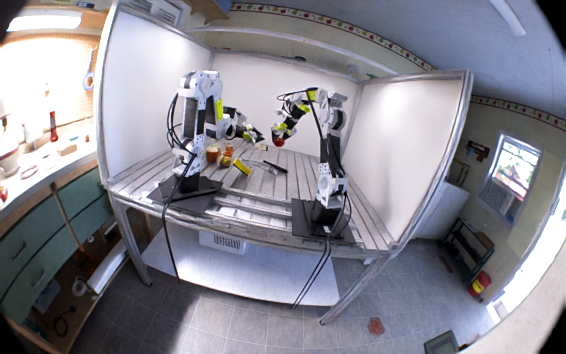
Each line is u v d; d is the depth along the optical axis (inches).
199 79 17.65
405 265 60.46
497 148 48.31
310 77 49.65
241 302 38.73
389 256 24.28
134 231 41.18
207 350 24.71
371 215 31.85
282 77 49.99
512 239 29.76
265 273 39.37
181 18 46.53
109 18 9.54
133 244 27.64
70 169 14.57
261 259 43.08
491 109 50.19
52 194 11.28
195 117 20.22
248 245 46.43
